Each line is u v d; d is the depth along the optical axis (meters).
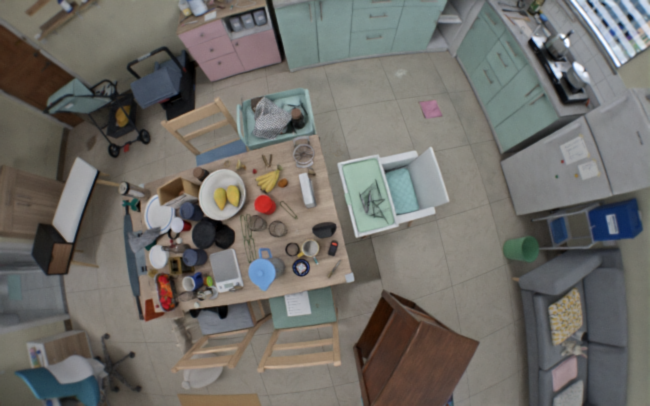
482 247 1.895
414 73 2.226
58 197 1.762
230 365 0.952
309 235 1.194
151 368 1.659
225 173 1.175
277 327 1.364
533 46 1.267
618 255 1.134
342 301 1.824
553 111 1.273
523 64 1.398
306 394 1.661
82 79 1.637
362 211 1.214
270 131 1.314
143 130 1.987
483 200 1.975
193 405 1.596
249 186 1.242
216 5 1.495
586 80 1.024
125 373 1.625
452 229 1.928
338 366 1.716
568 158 1.217
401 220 1.220
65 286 1.779
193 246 1.180
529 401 1.438
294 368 1.710
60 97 1.054
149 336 1.727
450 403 1.238
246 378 1.683
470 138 2.090
